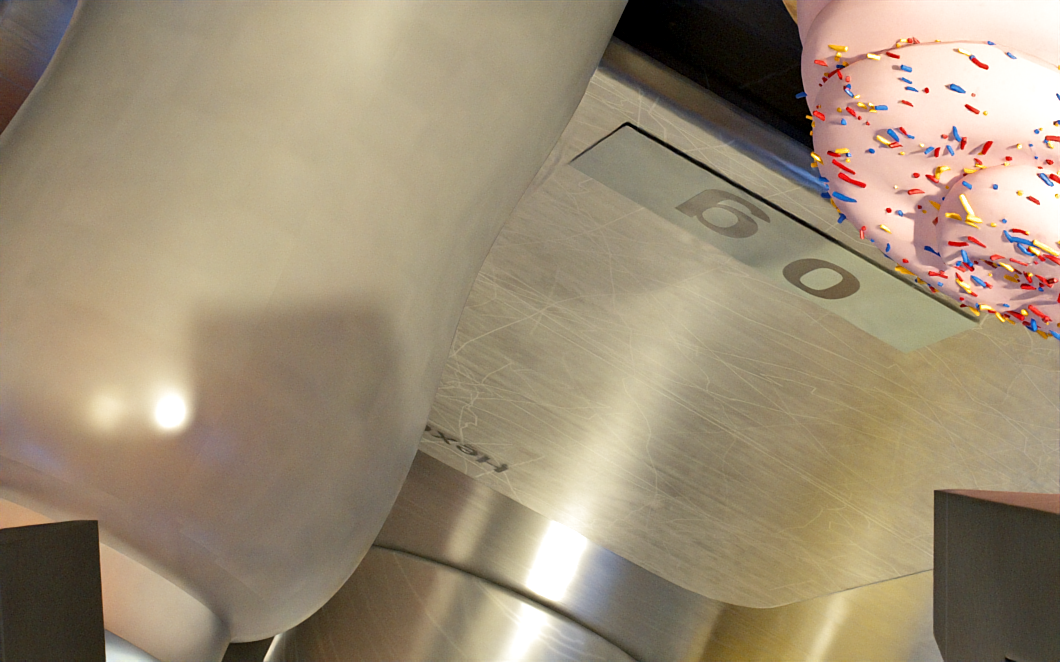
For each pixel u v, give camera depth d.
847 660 0.687
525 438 0.564
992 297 0.316
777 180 0.405
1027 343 0.421
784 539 0.555
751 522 0.554
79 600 0.185
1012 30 0.290
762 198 0.413
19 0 0.515
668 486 0.554
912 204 0.309
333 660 0.754
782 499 0.533
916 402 0.461
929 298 0.420
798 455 0.507
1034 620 0.171
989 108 0.290
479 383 0.544
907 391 0.458
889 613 0.638
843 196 0.313
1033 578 0.171
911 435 0.475
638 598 0.712
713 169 0.411
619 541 0.603
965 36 0.293
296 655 0.764
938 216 0.306
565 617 0.757
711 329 0.469
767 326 0.457
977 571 0.183
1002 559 0.177
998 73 0.290
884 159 0.303
